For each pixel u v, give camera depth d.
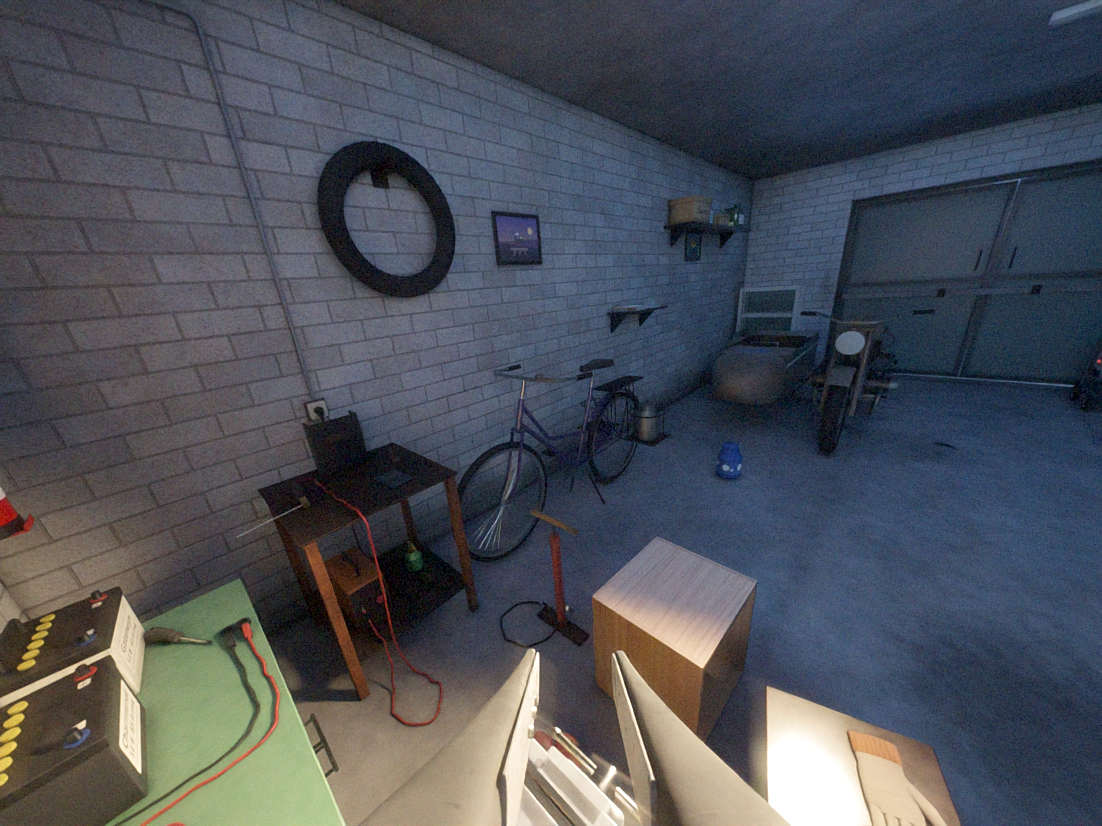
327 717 1.412
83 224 1.177
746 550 2.076
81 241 1.181
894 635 1.541
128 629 0.963
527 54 1.969
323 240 1.650
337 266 1.708
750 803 0.060
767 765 0.809
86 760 0.630
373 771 1.238
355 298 1.787
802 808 0.740
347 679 1.548
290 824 0.646
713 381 3.482
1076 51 2.414
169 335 1.360
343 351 1.792
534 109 2.330
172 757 0.759
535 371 2.766
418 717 1.386
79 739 0.635
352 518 1.306
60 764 0.607
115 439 1.311
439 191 1.876
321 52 1.525
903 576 1.821
